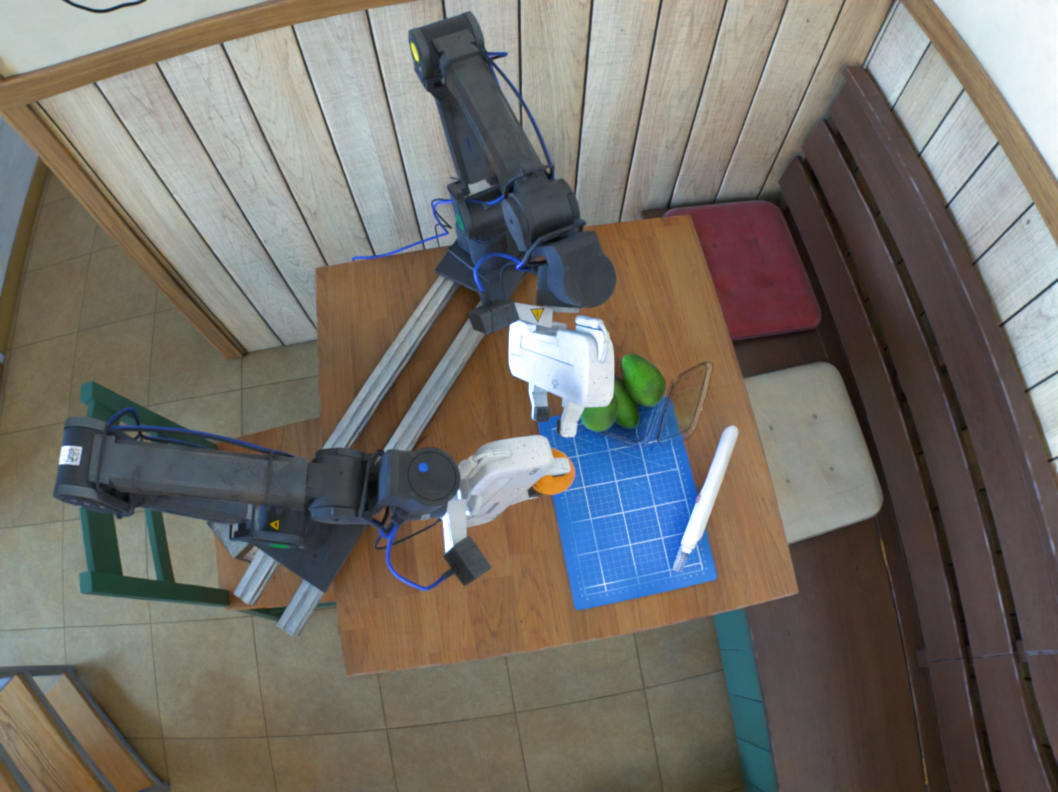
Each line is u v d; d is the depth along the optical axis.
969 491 0.981
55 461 1.741
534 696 1.540
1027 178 0.762
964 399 0.984
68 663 1.520
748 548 0.947
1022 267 0.833
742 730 1.368
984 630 0.934
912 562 1.137
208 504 0.701
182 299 1.513
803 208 1.395
